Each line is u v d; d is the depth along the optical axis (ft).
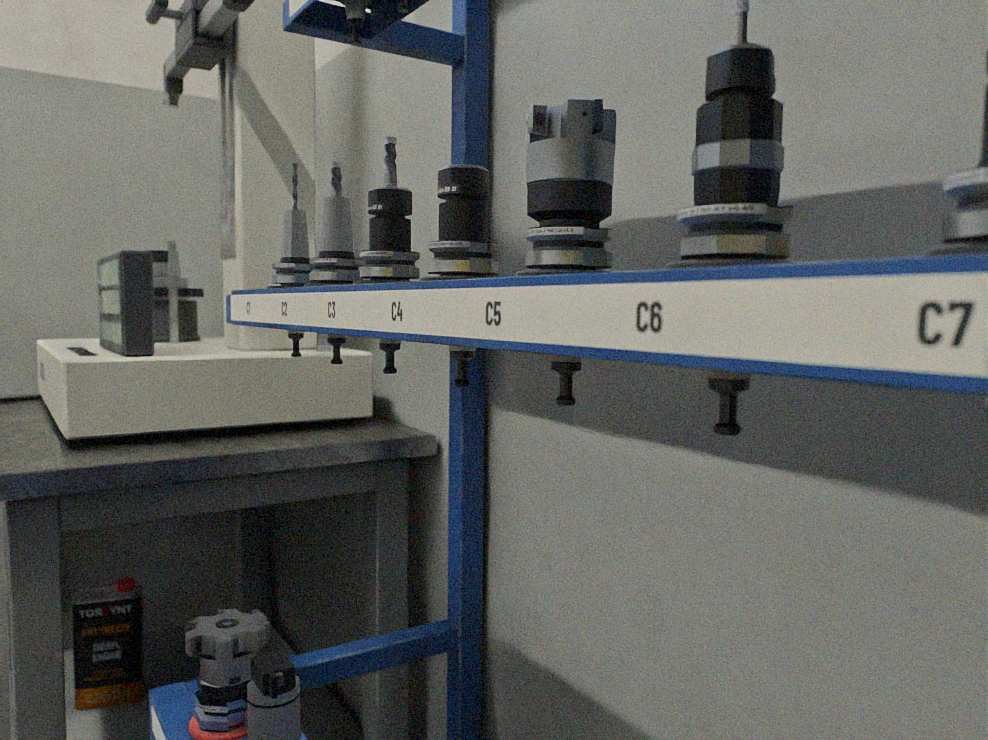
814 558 1.986
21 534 2.779
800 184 1.985
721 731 2.262
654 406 2.449
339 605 4.781
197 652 2.327
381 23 2.751
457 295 1.356
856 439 1.879
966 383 0.654
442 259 1.577
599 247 1.307
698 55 2.253
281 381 3.629
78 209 5.102
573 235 1.266
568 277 1.097
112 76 5.156
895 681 1.816
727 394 1.045
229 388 3.500
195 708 2.428
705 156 1.006
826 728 1.973
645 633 2.516
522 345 1.198
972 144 1.637
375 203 1.876
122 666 4.387
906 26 1.746
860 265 0.730
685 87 2.299
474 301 1.309
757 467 2.125
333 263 2.162
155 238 5.372
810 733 2.012
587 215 1.279
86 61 5.067
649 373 2.463
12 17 4.829
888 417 1.810
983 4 1.610
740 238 0.973
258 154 3.754
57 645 2.868
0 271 4.889
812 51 1.945
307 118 3.874
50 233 5.024
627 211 2.524
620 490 2.595
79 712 4.320
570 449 2.813
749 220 0.980
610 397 2.622
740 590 2.188
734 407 1.049
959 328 0.656
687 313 0.911
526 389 3.033
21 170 4.912
